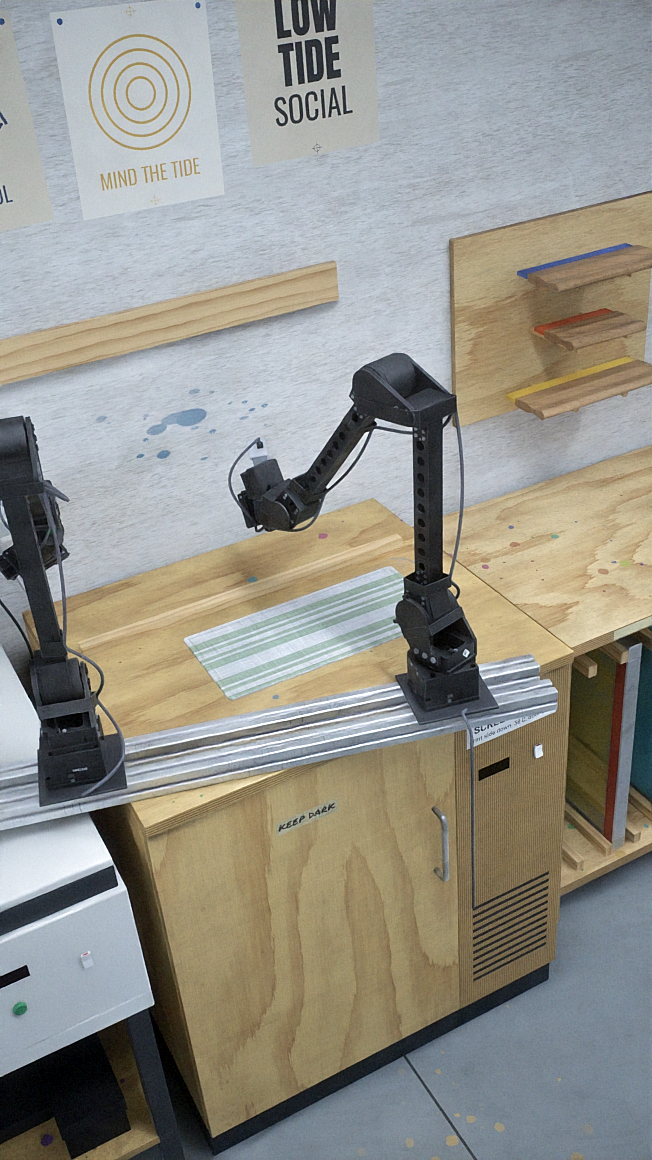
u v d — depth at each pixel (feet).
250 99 6.907
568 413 9.273
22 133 6.397
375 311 7.992
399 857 6.966
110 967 6.154
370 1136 7.620
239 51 6.752
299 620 7.316
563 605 7.863
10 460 5.349
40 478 5.232
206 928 6.453
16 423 5.321
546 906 7.971
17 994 5.926
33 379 7.070
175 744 6.207
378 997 7.520
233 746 6.133
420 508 5.853
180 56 6.605
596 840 9.046
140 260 7.044
